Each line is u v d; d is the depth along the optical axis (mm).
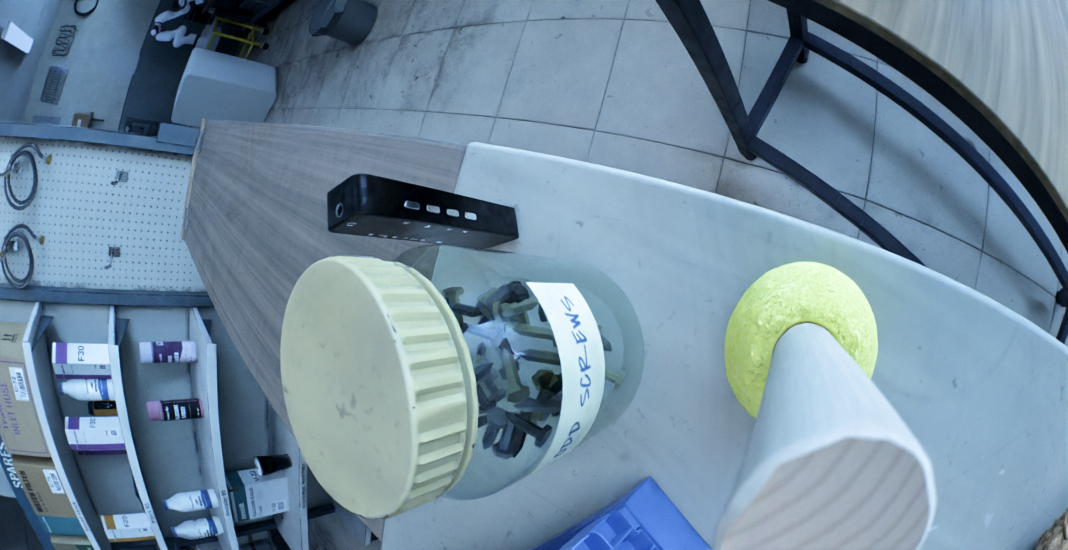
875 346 81
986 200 533
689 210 153
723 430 140
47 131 490
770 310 94
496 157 209
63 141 572
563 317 116
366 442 85
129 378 927
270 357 388
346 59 2183
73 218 673
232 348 1268
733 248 143
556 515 180
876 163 754
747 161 969
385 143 273
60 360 579
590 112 1244
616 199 171
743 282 140
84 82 2435
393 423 79
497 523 201
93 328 791
